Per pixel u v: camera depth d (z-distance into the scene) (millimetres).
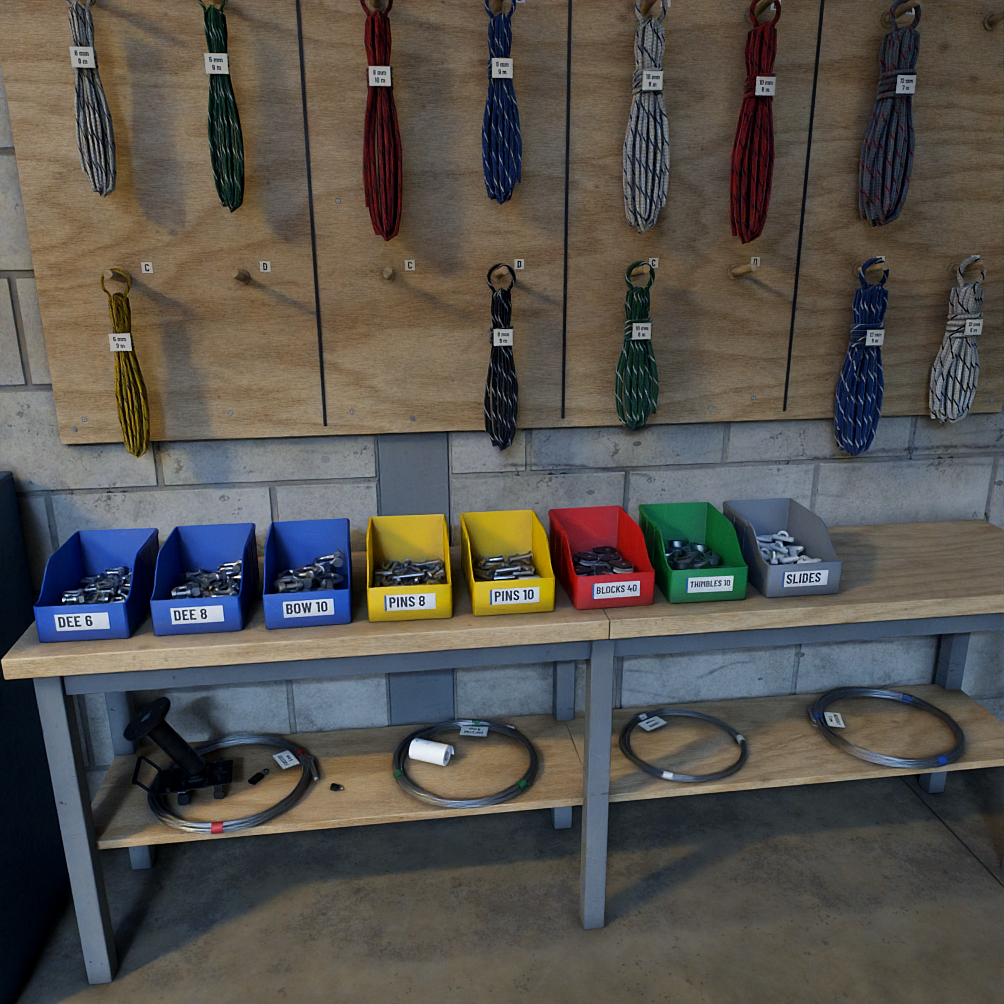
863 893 1927
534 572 1790
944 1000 1662
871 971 1727
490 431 1799
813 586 1676
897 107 1715
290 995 1677
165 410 1770
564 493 1966
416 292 1770
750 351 1905
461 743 1954
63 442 1761
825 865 2011
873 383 1880
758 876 1978
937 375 1921
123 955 1770
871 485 2067
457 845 2079
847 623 1708
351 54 1627
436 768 1865
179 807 1743
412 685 2056
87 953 1678
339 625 1564
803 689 2211
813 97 1763
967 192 1867
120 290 1692
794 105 1765
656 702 2161
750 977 1714
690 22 1692
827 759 1892
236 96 1621
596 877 1793
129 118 1607
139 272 1687
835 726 1990
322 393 1801
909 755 1905
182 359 1745
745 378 1921
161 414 1771
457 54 1652
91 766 2006
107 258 1672
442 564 1784
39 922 1797
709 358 1896
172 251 1684
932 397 1947
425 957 1763
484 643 1559
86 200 1638
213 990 1689
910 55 1691
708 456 1988
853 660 2206
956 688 2174
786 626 1635
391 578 1740
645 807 2212
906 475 2072
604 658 1645
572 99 1703
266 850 2065
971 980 1706
